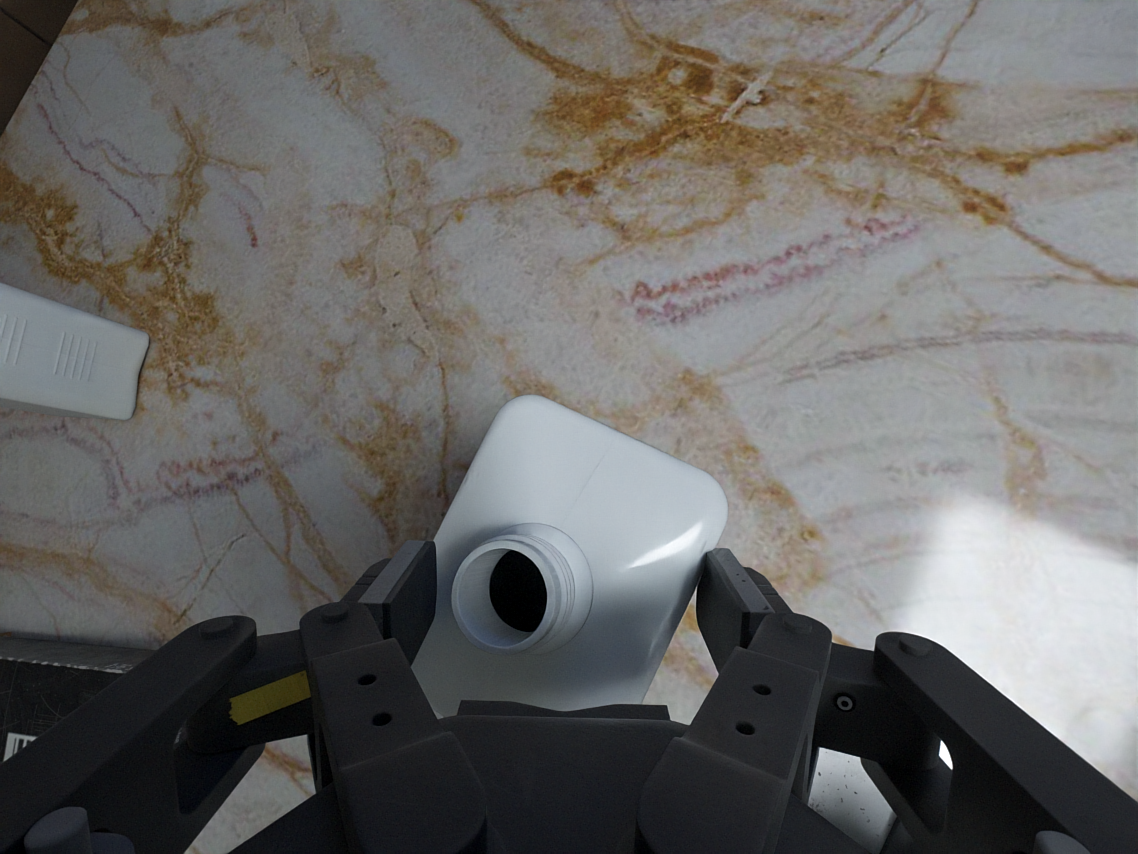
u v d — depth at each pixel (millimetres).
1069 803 65
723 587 124
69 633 411
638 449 150
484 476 154
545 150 380
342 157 424
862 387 304
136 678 83
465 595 126
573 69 385
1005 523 276
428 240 391
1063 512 271
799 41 347
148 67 498
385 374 381
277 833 60
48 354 370
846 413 303
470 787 56
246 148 450
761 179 338
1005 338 290
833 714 97
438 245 388
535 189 376
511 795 65
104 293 463
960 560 278
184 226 453
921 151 317
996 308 294
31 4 619
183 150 468
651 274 345
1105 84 299
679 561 138
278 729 97
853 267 316
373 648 84
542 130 383
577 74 384
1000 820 70
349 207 414
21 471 452
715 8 366
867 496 294
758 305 325
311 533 374
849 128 330
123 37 514
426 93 414
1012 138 306
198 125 469
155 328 442
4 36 612
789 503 303
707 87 357
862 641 283
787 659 92
